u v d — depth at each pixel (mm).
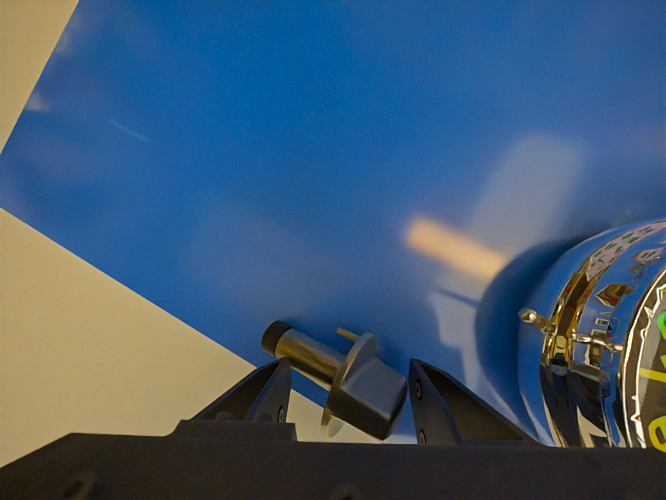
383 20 136
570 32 122
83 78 162
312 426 128
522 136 122
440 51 131
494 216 121
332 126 136
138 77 156
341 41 139
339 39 139
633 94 116
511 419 113
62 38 168
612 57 119
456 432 63
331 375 100
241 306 135
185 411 138
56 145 161
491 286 118
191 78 150
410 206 126
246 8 149
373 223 128
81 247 152
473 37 129
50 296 156
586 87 119
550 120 120
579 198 116
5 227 165
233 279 137
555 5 124
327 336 127
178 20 155
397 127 131
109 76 159
